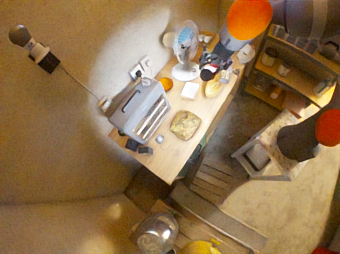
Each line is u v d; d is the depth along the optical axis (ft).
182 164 2.355
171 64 3.146
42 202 1.942
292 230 3.328
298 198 3.667
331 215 2.889
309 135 1.527
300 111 4.037
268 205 3.954
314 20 0.466
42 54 0.821
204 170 3.560
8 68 0.764
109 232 2.676
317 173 3.676
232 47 1.177
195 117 2.342
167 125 2.644
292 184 3.914
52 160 1.885
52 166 1.928
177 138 2.520
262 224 3.784
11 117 1.026
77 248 1.667
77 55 1.428
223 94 2.590
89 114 2.186
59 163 2.051
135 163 4.899
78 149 2.337
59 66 1.304
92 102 2.110
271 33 2.494
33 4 0.602
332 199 3.042
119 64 2.127
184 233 2.673
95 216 2.890
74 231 1.987
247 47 2.558
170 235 2.108
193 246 2.254
